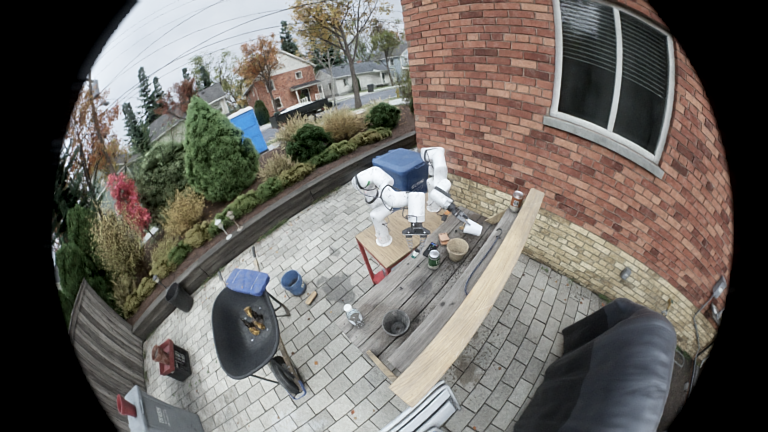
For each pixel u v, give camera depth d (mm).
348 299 2062
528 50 924
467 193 2321
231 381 1325
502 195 1970
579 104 1461
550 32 689
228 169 3401
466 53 1292
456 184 2365
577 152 1138
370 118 5117
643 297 938
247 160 3892
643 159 639
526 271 1967
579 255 1546
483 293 619
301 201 3407
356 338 904
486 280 652
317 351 1648
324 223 3088
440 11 1107
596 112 1334
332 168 3976
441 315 703
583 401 454
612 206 1061
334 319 1900
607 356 513
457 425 1034
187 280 2153
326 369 1511
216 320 1250
